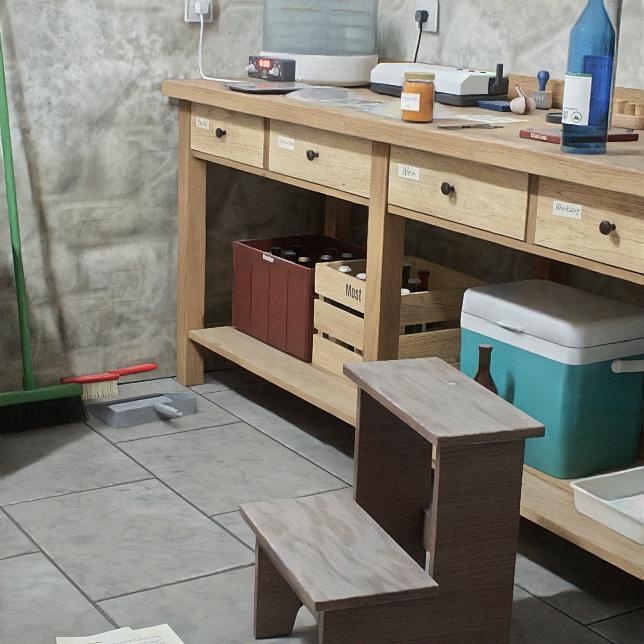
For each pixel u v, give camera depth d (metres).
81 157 3.634
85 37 3.559
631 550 2.427
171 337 3.921
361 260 3.487
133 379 3.881
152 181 3.772
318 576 2.099
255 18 3.824
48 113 3.562
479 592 2.149
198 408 3.666
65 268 3.681
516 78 3.330
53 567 2.667
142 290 3.831
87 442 3.372
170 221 3.834
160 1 3.653
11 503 2.979
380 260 2.935
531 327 2.765
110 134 3.665
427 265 3.498
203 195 3.732
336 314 3.360
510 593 2.172
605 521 2.521
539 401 2.773
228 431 3.496
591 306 2.819
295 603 2.418
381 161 2.892
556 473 2.763
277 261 3.571
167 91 3.652
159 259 3.835
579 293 2.934
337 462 3.296
